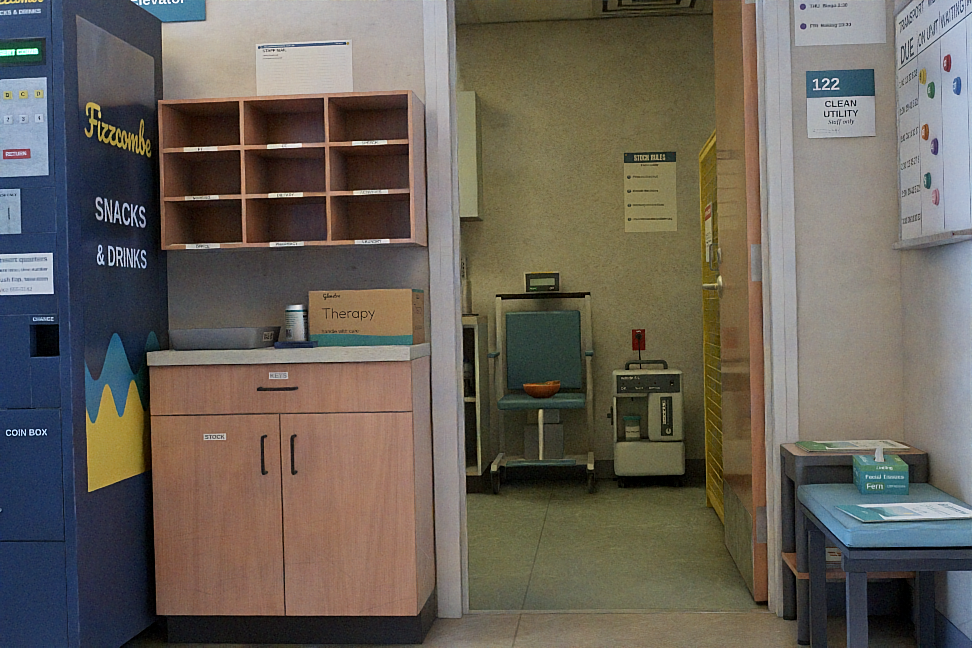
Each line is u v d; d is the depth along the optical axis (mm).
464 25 6941
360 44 3863
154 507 3529
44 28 3084
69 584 3098
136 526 3499
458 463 3876
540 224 6918
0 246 3102
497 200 6937
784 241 3745
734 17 4101
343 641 3572
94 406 3225
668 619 3766
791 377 3748
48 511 3100
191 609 3523
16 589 3110
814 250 3749
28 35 3088
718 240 4832
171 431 3521
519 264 6931
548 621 3778
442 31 3828
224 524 3511
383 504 3470
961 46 3009
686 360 6857
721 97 4587
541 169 6913
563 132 6900
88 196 3216
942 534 2709
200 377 3512
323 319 3640
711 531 5207
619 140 6873
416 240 3611
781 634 3560
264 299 3900
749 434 3959
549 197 6912
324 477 3484
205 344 3551
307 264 3887
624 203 6873
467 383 6484
